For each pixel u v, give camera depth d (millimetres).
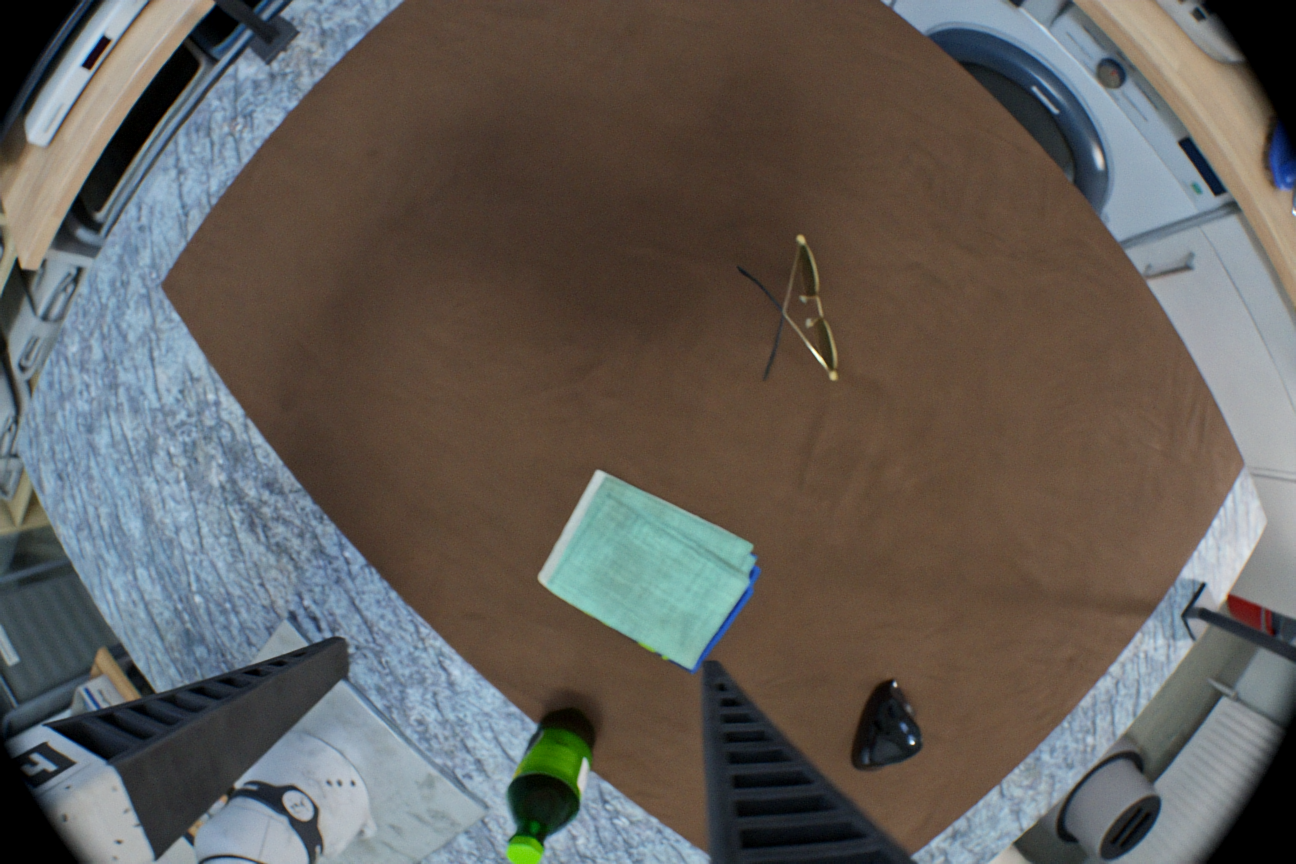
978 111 568
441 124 601
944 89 569
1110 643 585
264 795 500
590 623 615
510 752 629
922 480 591
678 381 600
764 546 603
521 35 592
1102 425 576
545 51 591
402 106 602
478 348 609
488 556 618
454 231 605
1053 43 667
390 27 599
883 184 580
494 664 623
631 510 595
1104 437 576
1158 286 851
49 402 653
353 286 614
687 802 620
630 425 604
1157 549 576
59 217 590
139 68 545
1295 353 582
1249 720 1054
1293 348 581
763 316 593
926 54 568
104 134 572
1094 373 574
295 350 621
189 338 630
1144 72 505
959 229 577
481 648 623
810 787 86
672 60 585
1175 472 571
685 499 605
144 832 65
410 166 605
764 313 593
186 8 536
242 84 613
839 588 601
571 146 595
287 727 122
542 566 615
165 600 650
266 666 127
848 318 589
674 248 595
